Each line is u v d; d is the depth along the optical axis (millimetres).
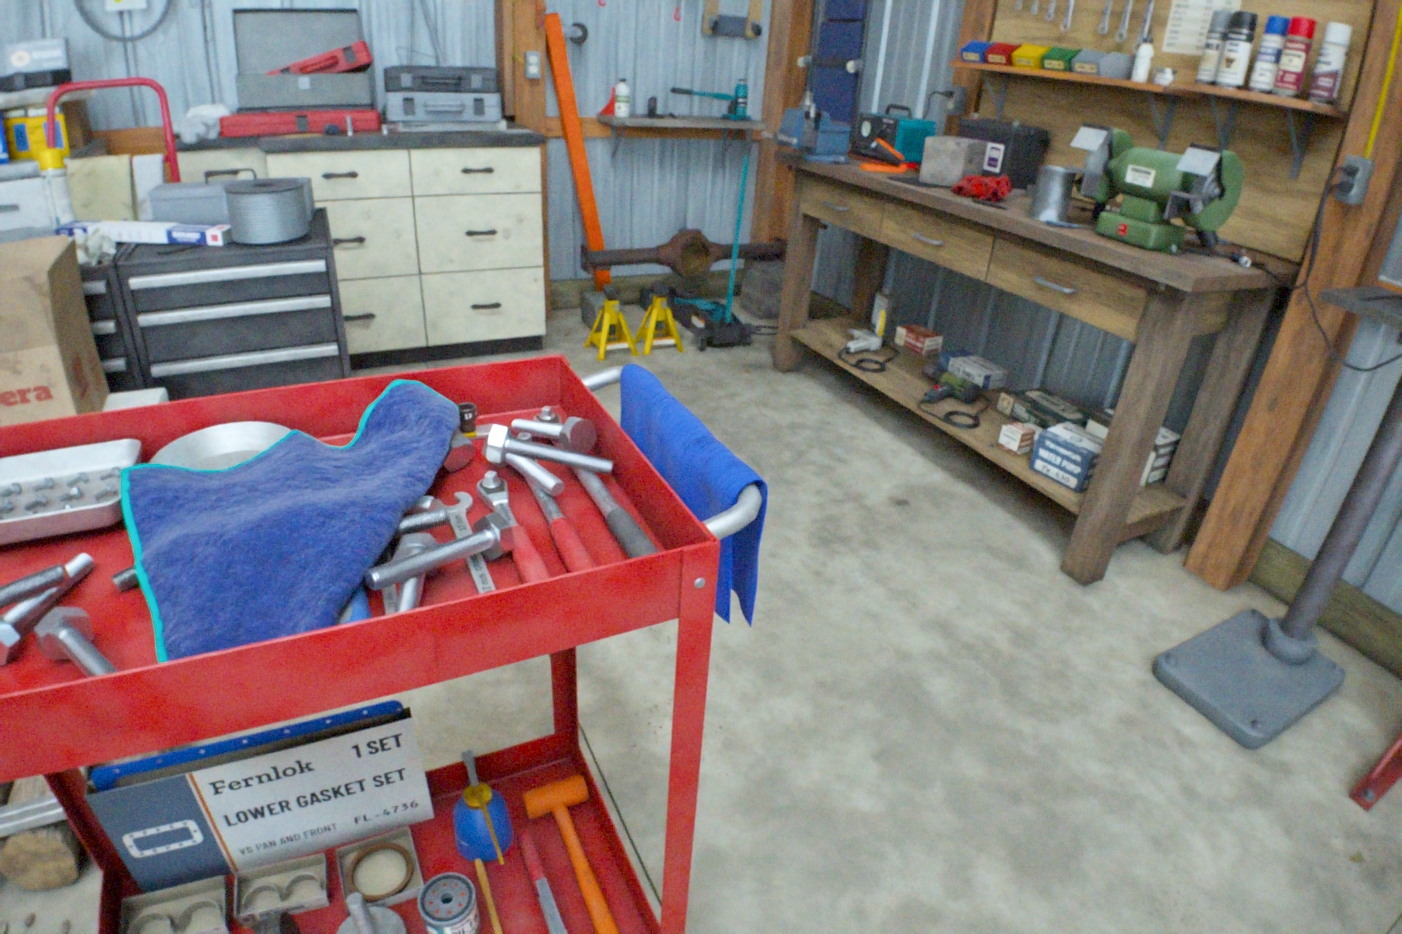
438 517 694
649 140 3716
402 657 539
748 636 1806
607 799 1386
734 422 2839
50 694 429
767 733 1551
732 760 1485
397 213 2759
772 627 1840
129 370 1726
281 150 2466
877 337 3032
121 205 2129
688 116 3640
